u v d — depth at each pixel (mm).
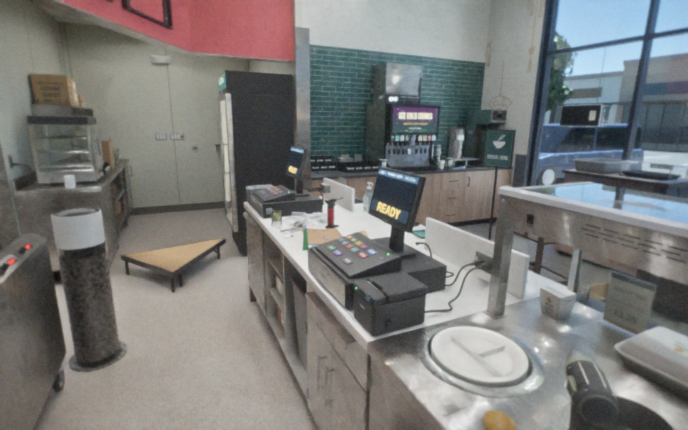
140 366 2325
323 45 4825
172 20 3171
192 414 1955
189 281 3545
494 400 892
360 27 4984
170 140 5909
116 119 5545
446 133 5960
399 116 4728
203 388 2144
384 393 1069
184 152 6032
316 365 1630
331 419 1509
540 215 1076
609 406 581
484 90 6054
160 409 1985
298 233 2178
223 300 3186
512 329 1200
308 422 1915
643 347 980
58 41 4942
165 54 5632
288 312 2167
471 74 5923
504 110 5578
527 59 5291
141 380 2201
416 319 1197
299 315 2026
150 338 2621
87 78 5294
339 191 2881
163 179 5985
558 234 1028
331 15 4787
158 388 2138
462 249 1676
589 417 593
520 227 1144
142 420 1911
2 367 1390
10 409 1421
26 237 1869
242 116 3859
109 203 3991
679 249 777
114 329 2377
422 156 5183
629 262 868
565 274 3854
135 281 3527
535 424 822
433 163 5170
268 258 2517
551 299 1261
